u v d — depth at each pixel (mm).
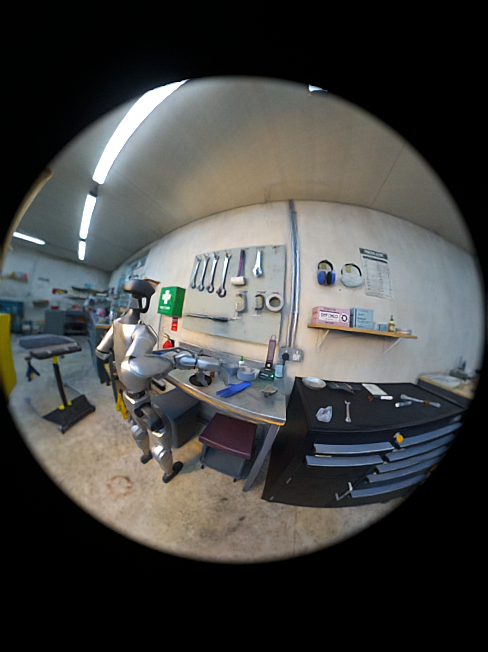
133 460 323
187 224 1265
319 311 566
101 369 932
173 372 540
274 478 258
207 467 472
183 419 642
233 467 464
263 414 332
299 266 750
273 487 222
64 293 1453
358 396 364
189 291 1052
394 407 196
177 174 543
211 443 469
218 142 302
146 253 1788
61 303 1396
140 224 1129
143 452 389
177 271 1202
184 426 651
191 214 1102
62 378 512
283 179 578
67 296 1563
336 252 645
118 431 482
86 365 1033
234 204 955
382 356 475
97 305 2124
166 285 1257
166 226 1280
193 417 752
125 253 1873
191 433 732
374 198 363
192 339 1039
